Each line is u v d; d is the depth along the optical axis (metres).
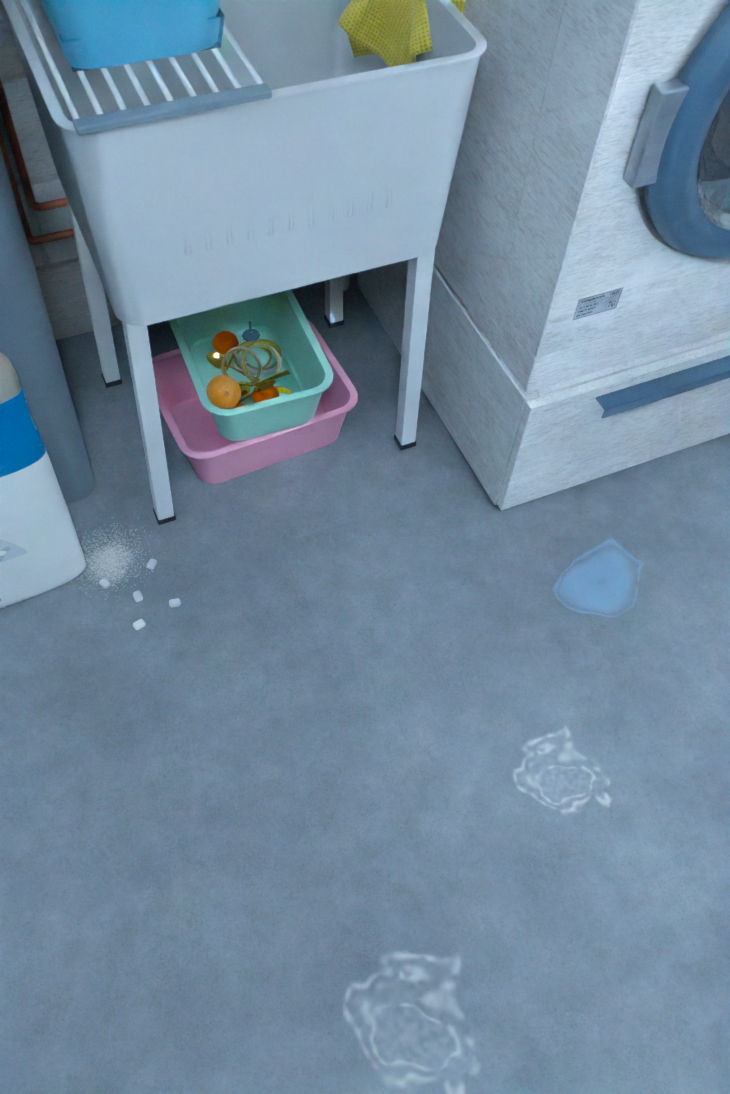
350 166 1.334
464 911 1.474
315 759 1.603
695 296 1.602
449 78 1.278
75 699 1.645
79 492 1.862
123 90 1.587
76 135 1.138
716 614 1.802
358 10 1.428
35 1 1.431
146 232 1.285
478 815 1.561
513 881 1.504
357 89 1.233
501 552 1.861
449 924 1.463
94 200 1.223
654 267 1.491
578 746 1.638
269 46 1.631
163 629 1.730
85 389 2.054
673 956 1.451
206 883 1.481
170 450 1.968
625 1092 1.345
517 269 1.524
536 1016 1.395
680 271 1.527
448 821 1.553
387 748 1.620
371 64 1.594
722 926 1.479
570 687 1.701
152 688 1.663
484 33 1.397
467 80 1.295
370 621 1.760
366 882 1.493
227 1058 1.346
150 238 1.296
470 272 1.683
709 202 1.381
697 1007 1.412
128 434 1.988
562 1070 1.357
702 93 1.175
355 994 1.401
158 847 1.509
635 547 1.882
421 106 1.297
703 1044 1.384
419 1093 1.333
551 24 1.240
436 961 1.432
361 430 2.023
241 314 1.956
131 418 2.013
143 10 1.133
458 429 1.955
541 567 1.845
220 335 1.925
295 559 1.830
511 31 1.330
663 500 1.953
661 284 1.535
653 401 1.717
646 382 1.715
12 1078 1.320
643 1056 1.372
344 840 1.528
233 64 1.630
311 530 1.870
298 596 1.783
